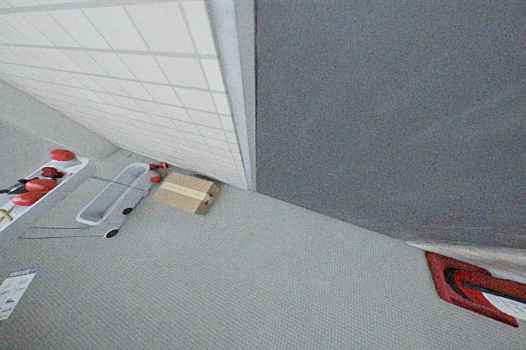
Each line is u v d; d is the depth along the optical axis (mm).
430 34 97
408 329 439
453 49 99
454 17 88
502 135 134
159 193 647
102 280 551
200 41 154
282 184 496
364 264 548
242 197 754
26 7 197
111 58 228
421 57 108
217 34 149
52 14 192
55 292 534
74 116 694
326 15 106
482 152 155
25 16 213
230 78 192
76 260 599
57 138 758
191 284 532
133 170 829
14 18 226
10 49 321
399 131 168
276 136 262
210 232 648
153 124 418
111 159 986
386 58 116
